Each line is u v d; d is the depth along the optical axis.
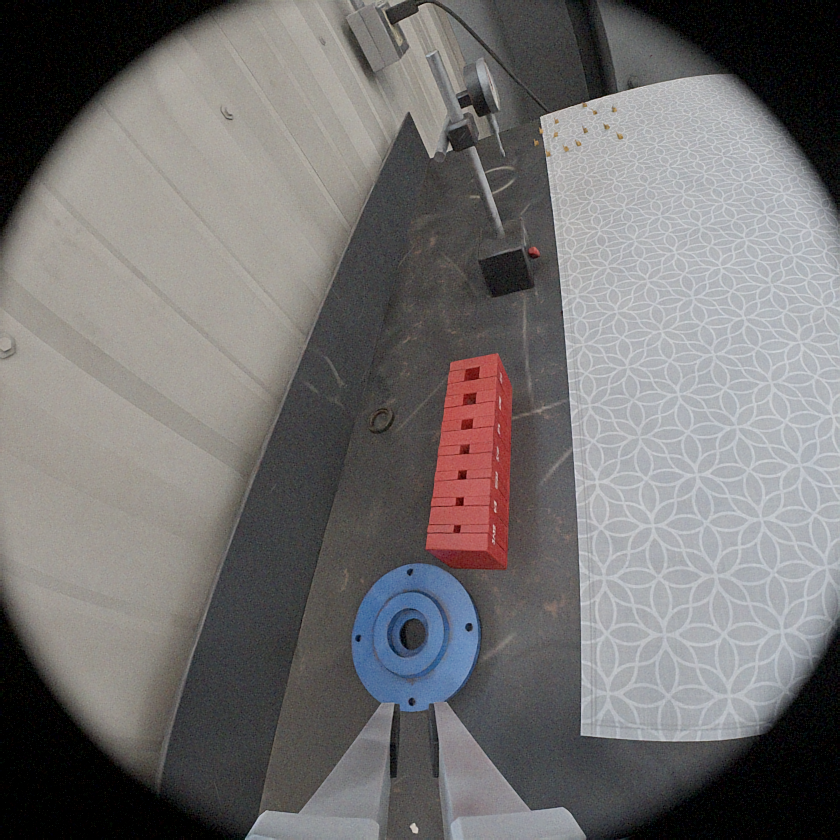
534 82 1.299
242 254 0.379
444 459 0.305
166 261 0.304
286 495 0.339
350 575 0.341
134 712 0.234
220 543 0.318
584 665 0.235
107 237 0.260
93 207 0.250
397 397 0.438
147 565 0.265
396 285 0.565
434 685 0.248
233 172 0.366
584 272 0.421
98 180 0.253
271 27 0.435
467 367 0.348
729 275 0.340
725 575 0.227
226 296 0.358
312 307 0.470
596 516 0.282
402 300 0.538
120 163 0.268
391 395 0.444
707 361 0.307
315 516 0.368
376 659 0.272
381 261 0.544
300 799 0.252
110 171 0.261
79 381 0.224
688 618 0.224
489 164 0.661
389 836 0.219
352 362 0.452
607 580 0.256
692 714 0.196
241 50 0.388
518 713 0.235
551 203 0.520
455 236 0.572
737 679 0.195
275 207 0.406
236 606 0.278
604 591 0.253
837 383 0.250
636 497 0.277
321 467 0.384
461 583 0.284
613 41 1.031
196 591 0.296
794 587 0.205
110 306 0.261
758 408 0.270
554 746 0.217
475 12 1.329
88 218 0.247
